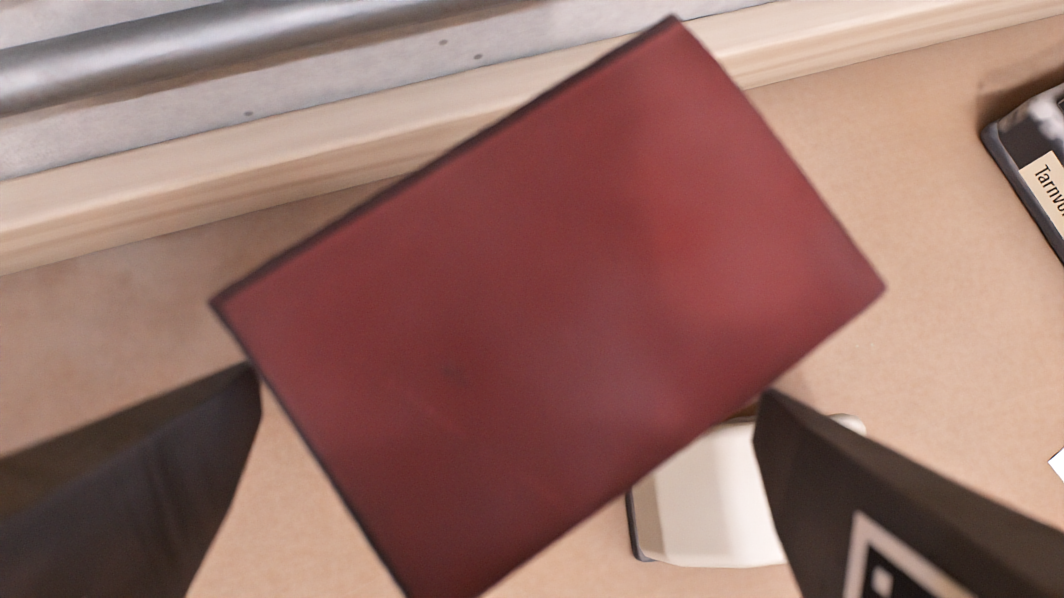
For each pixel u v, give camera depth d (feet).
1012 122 1.030
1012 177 1.060
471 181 0.307
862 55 1.084
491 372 0.294
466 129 0.930
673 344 0.301
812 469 0.305
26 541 0.202
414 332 0.294
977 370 0.993
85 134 0.813
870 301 0.311
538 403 0.293
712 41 0.954
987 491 0.948
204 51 0.669
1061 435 0.977
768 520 0.682
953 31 1.101
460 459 0.288
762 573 0.897
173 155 0.850
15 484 0.213
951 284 1.025
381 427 0.288
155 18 0.663
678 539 0.735
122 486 0.244
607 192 0.310
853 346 0.987
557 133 0.314
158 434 0.262
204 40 0.662
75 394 0.888
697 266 0.308
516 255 0.303
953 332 1.005
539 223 0.306
